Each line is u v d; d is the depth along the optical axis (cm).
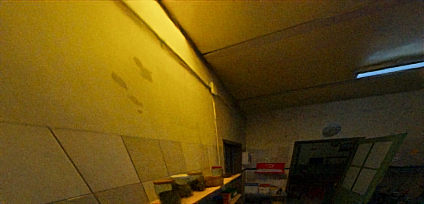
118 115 51.6
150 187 69.2
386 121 200.1
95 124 45.5
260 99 183.5
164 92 70.4
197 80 95.9
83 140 43.1
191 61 87.5
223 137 155.1
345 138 223.5
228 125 165.9
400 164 220.8
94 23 42.3
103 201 50.4
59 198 39.7
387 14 74.2
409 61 112.8
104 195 50.4
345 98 194.9
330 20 75.2
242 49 93.0
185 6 65.4
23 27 31.2
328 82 146.1
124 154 55.4
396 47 99.3
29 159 34.0
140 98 58.9
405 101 185.0
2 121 30.1
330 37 87.6
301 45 93.1
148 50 59.7
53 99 36.5
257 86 147.3
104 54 45.5
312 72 125.9
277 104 205.9
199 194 80.7
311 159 569.5
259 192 288.4
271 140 257.3
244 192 303.3
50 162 37.3
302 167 604.3
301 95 176.9
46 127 36.0
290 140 248.3
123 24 49.7
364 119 205.7
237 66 112.1
